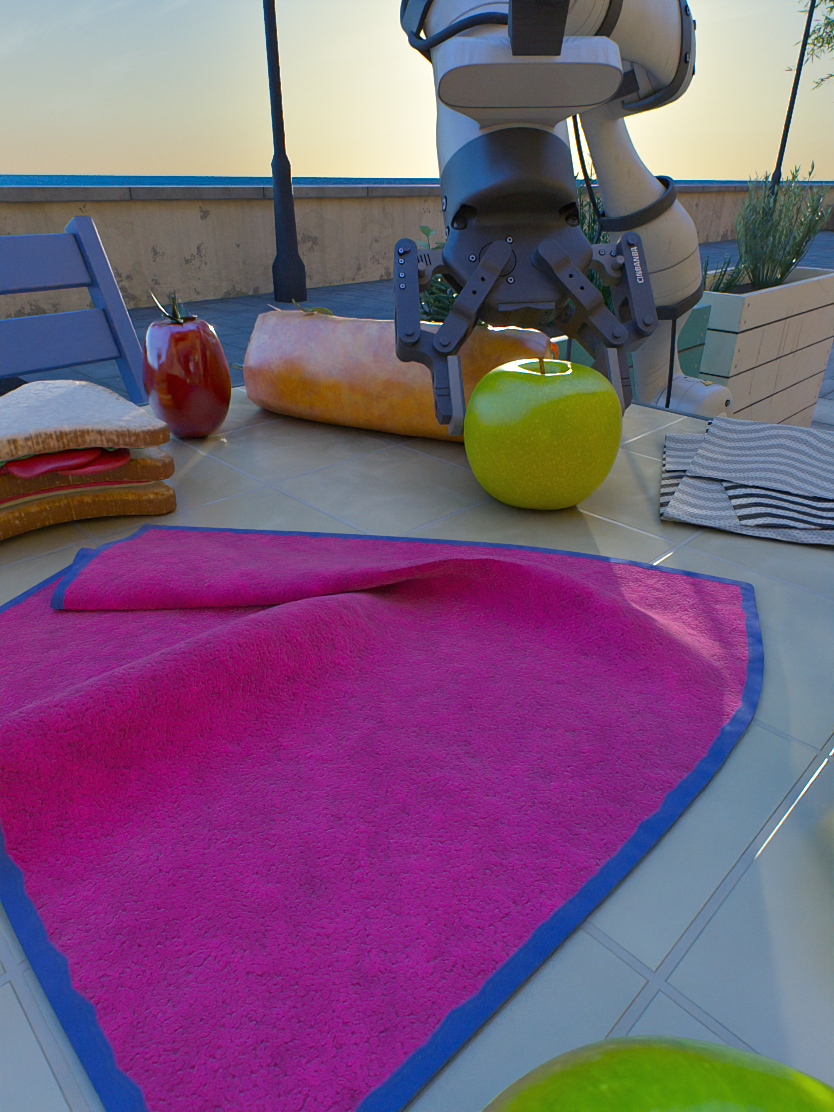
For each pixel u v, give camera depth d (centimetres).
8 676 24.1
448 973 15.2
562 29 33.1
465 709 22.8
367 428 47.3
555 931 16.1
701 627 27.0
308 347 46.4
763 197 220.2
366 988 14.9
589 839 18.3
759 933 16.3
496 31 38.4
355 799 19.4
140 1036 14.1
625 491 39.2
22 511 33.0
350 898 16.8
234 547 31.8
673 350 84.1
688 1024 14.5
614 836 18.4
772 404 212.8
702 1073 7.8
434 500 38.0
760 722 22.6
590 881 17.2
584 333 40.4
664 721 22.3
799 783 20.3
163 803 19.1
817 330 219.6
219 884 17.1
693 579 30.2
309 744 21.3
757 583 30.4
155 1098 13.1
